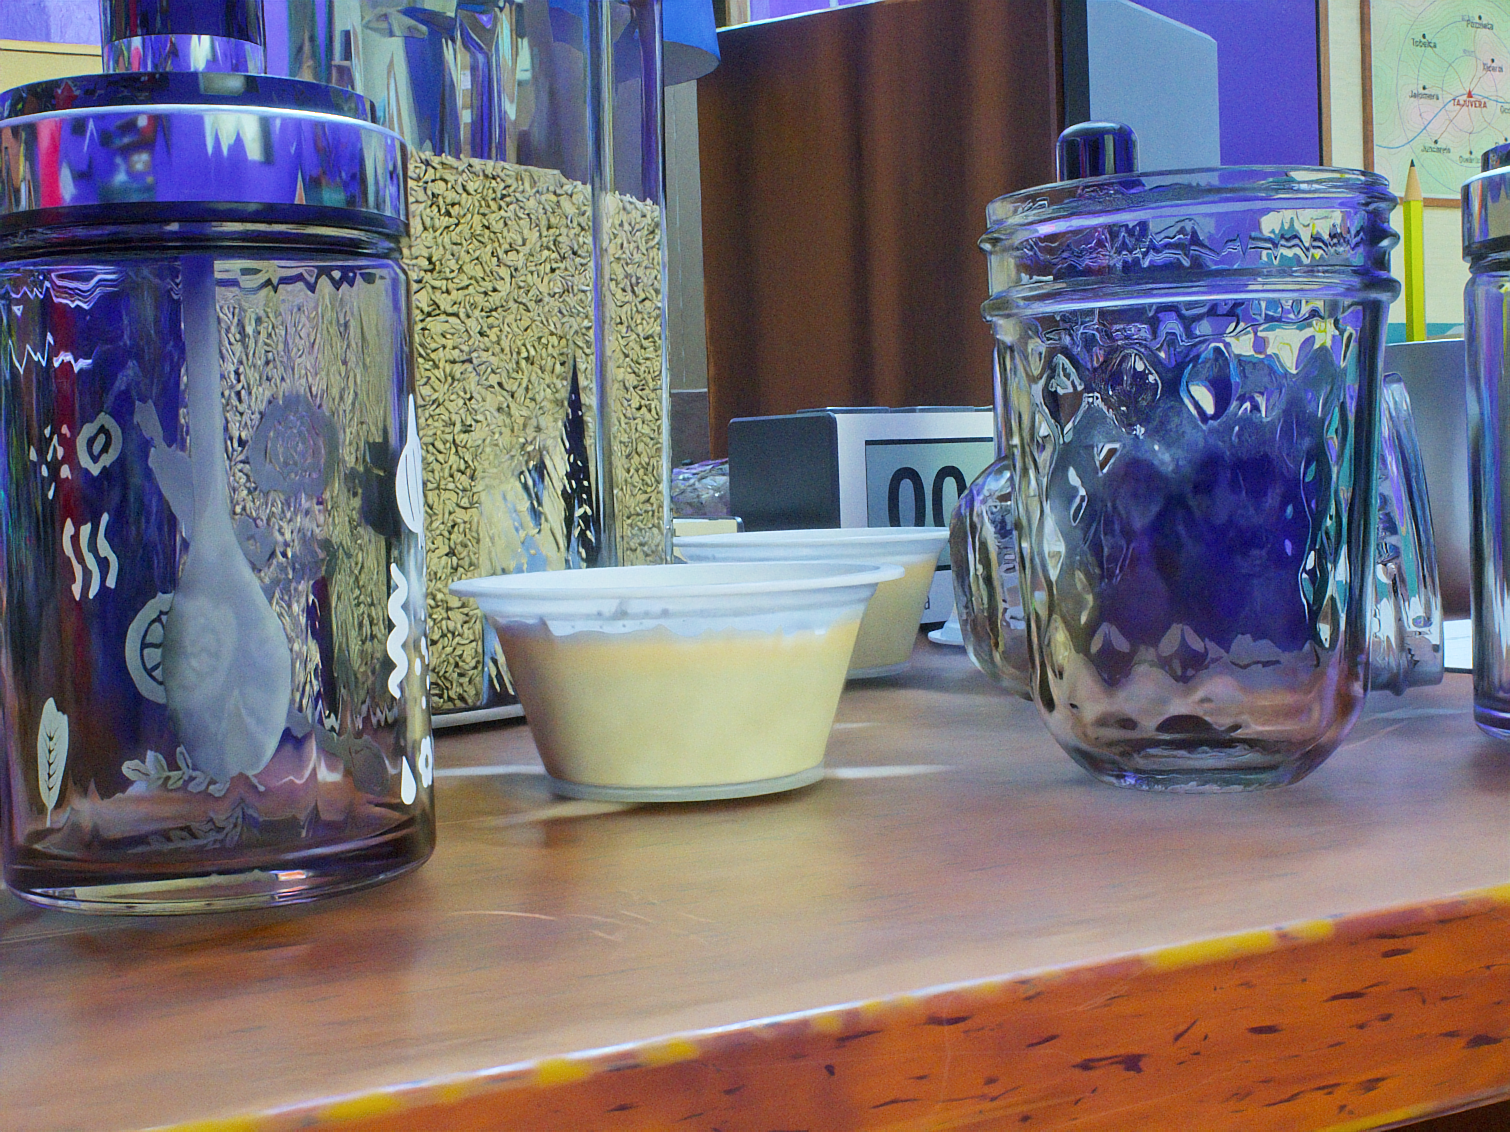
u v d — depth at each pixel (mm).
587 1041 221
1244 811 348
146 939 279
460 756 454
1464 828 325
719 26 4138
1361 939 268
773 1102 227
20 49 3024
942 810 360
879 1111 233
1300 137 3992
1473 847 309
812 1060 229
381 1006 239
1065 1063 246
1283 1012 262
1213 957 256
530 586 421
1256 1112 260
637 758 371
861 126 908
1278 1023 261
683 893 297
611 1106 217
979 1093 240
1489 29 4474
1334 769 390
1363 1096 269
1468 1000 277
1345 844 315
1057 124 857
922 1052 236
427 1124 208
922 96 890
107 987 253
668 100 3879
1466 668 544
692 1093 222
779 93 932
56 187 282
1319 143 4102
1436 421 749
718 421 961
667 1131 221
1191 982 255
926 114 889
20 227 286
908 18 892
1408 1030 272
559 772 384
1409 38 4361
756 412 948
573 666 369
